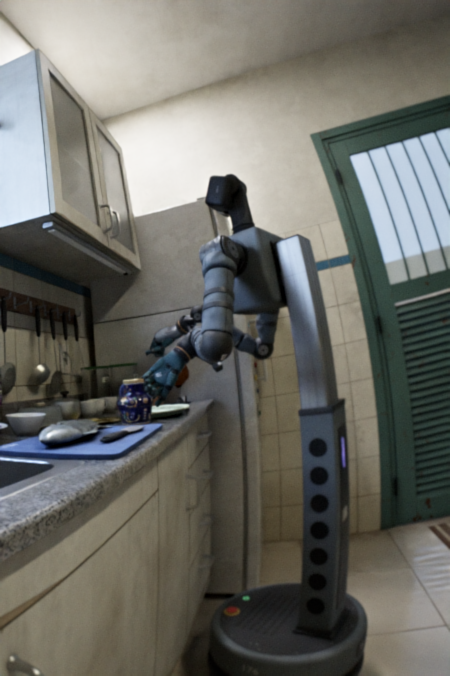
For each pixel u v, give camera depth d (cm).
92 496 42.1
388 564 85.3
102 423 104.8
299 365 85.1
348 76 186.8
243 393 132.7
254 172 211.4
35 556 35.1
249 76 227.2
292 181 196.5
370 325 150.8
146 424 90.7
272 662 49.3
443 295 131.8
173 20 195.6
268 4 176.3
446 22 148.4
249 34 198.6
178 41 209.9
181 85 245.9
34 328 145.9
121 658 43.9
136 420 90.5
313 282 89.5
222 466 127.1
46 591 34.6
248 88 225.8
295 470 150.4
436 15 151.8
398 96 165.3
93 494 42.4
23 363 134.6
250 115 221.1
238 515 116.0
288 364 171.4
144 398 92.0
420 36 159.5
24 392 130.8
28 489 42.2
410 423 123.6
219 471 127.0
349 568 94.9
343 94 187.2
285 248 95.5
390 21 166.9
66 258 149.2
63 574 38.1
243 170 215.8
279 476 153.9
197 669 69.5
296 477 148.7
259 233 98.8
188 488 94.4
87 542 44.2
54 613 34.5
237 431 128.9
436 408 117.7
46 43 216.0
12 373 118.5
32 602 32.3
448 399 115.9
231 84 233.5
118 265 155.9
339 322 161.6
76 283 185.7
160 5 186.8
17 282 143.9
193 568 89.4
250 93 224.3
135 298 171.3
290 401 164.6
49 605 34.3
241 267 100.7
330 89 192.8
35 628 31.3
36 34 209.6
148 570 59.9
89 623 39.5
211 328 84.2
